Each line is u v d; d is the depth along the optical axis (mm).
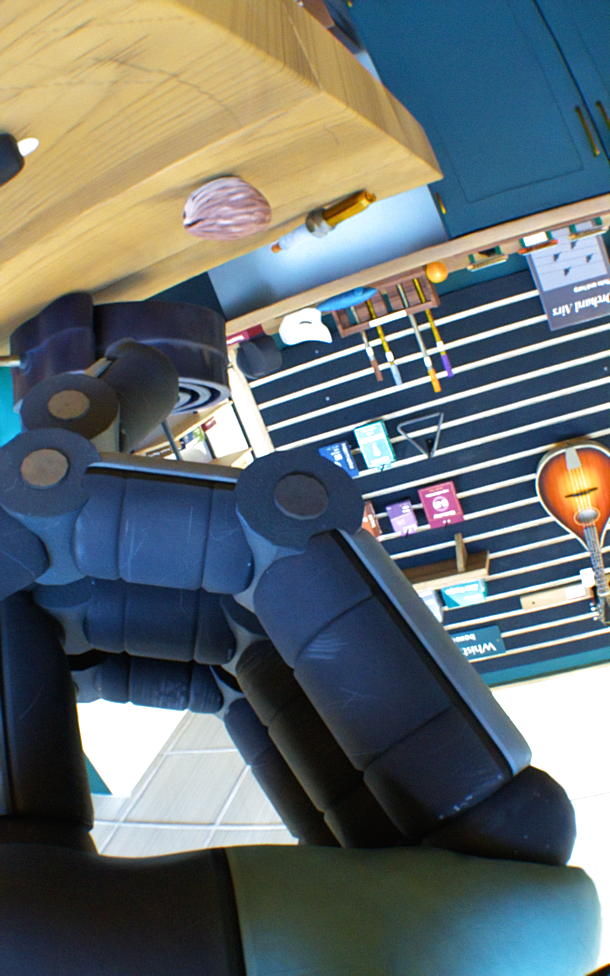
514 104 1247
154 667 121
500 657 2304
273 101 136
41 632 95
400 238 1891
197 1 82
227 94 121
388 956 50
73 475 87
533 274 1785
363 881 59
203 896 56
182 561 88
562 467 1905
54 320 301
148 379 135
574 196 1289
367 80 227
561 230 1696
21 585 86
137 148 134
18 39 65
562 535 2082
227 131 148
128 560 87
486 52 1215
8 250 170
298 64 129
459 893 58
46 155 113
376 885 59
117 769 3461
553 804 69
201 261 406
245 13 104
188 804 3240
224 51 97
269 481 92
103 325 320
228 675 122
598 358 1854
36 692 88
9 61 69
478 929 54
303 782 97
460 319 1936
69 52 75
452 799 69
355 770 92
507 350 1928
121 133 120
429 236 1865
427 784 71
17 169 93
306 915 54
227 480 91
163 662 121
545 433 1984
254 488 91
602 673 2998
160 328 329
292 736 98
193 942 50
